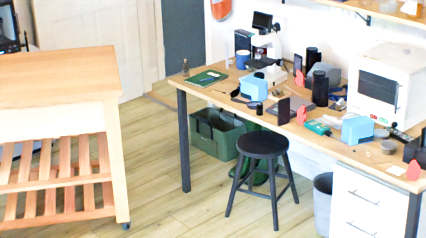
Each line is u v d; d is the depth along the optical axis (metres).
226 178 4.146
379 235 2.951
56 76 3.378
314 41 3.743
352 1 3.246
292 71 3.721
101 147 3.741
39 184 3.390
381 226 2.925
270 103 3.360
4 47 4.139
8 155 3.682
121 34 4.988
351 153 2.871
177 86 3.636
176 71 5.732
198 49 5.825
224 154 4.295
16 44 4.187
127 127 4.827
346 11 3.504
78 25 4.694
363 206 2.969
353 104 3.181
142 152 4.479
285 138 3.652
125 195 3.501
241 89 3.414
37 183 3.400
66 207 3.596
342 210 3.080
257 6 4.003
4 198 3.999
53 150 4.537
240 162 3.622
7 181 3.429
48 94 3.173
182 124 3.791
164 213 3.813
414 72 2.914
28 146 3.773
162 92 5.385
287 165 3.723
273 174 3.551
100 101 3.245
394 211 2.839
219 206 3.864
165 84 5.533
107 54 3.651
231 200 3.714
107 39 4.910
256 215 3.771
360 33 3.480
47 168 3.541
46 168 3.541
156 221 3.743
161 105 5.157
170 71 5.685
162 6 5.402
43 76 3.383
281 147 3.561
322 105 3.293
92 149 4.536
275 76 3.563
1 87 3.266
